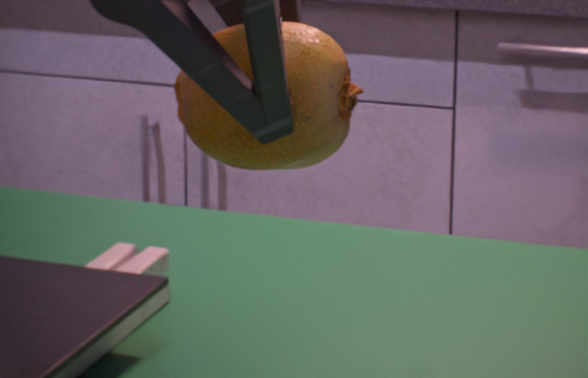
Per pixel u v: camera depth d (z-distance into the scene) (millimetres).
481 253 1188
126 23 423
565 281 1128
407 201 2138
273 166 472
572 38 2019
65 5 2227
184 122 476
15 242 1197
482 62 2062
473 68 2068
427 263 1164
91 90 2245
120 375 949
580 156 2051
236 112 449
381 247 1200
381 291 1103
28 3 2245
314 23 2120
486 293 1102
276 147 464
